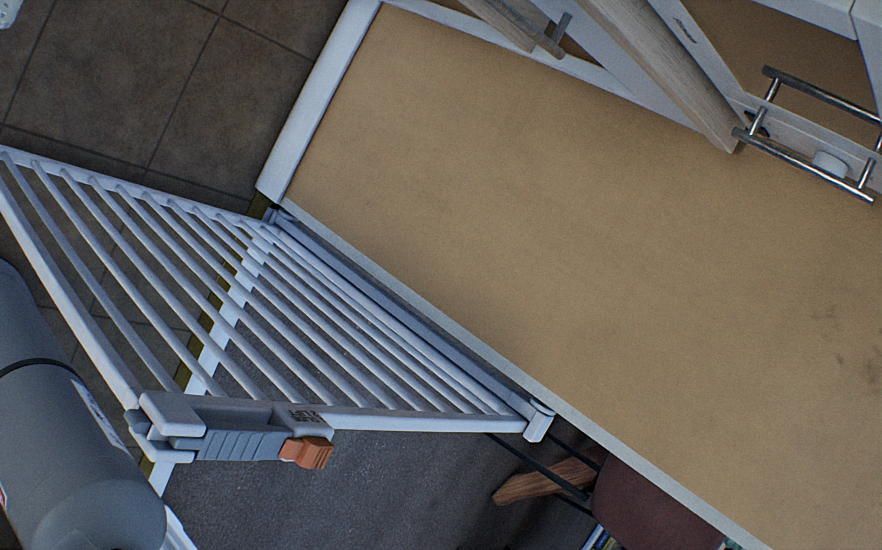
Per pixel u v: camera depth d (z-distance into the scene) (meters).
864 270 0.899
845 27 0.457
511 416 1.191
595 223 1.132
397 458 2.430
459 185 1.283
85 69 1.191
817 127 0.737
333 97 1.492
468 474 2.817
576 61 1.112
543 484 3.002
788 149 0.981
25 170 1.193
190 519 1.888
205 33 1.323
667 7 0.649
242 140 1.495
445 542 2.968
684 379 1.017
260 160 1.549
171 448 0.645
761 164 1.001
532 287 1.175
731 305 0.997
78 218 1.014
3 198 0.914
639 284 1.078
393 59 1.418
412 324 1.364
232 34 1.363
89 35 1.167
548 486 2.992
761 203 0.993
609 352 1.087
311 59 1.516
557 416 3.114
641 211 1.093
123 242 1.031
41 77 1.139
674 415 1.017
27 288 1.239
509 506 3.223
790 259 0.959
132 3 1.194
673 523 2.230
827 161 0.805
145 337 1.542
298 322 1.127
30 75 1.123
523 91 1.242
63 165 1.194
